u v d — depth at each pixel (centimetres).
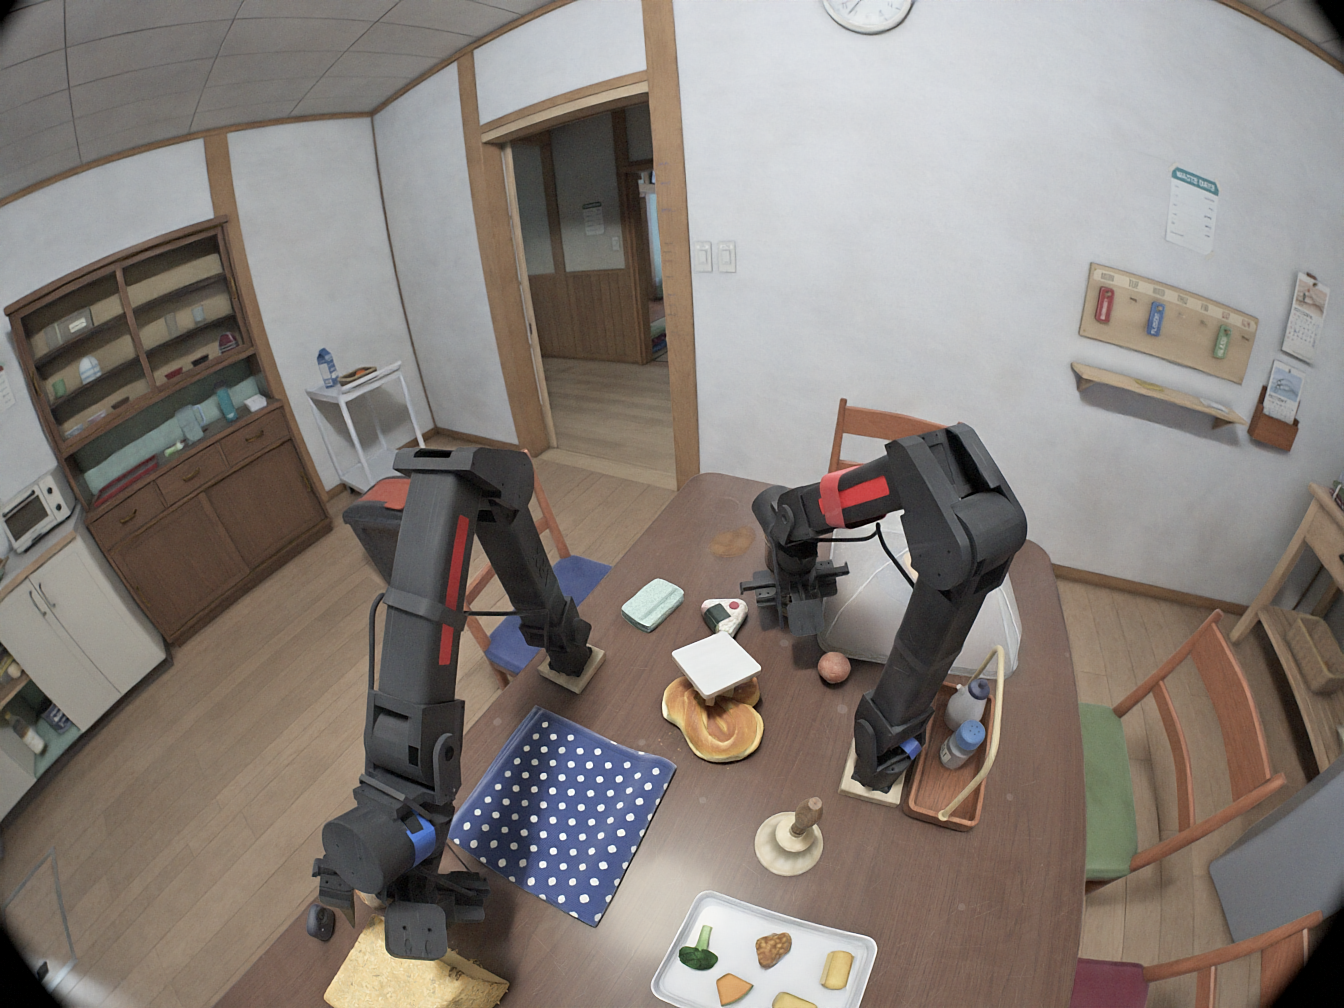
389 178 230.9
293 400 226.3
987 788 41.7
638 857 41.8
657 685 63.7
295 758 109.7
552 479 264.5
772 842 39.7
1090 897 54.1
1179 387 98.6
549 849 42.1
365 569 200.4
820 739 53.3
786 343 176.7
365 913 31.6
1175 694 92.2
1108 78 65.8
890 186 127.1
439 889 28.4
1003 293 125.1
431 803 28.6
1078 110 78.6
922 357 152.0
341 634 162.7
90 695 83.7
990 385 142.8
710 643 57.7
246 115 132.3
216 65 78.2
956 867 34.3
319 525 220.0
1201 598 116.0
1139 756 81.4
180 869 58.7
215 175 138.6
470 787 49.2
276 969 20.8
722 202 158.6
